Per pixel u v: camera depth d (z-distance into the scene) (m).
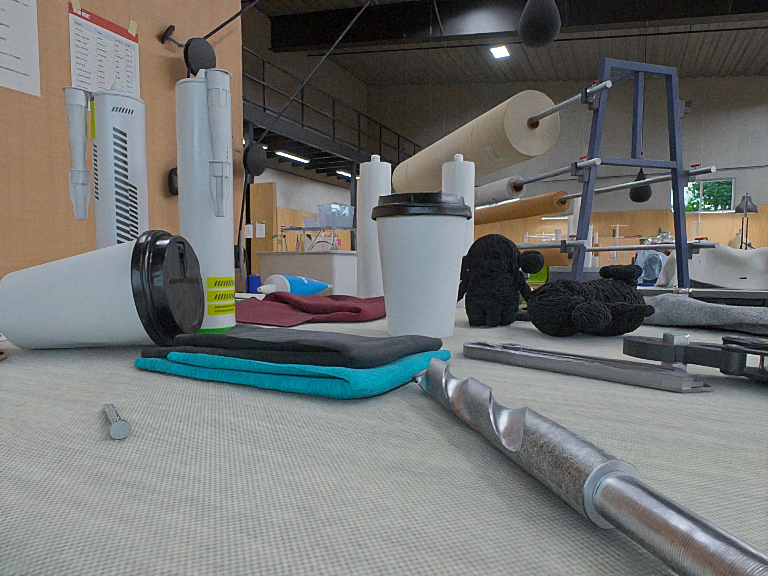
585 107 14.653
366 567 0.109
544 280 6.174
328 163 14.149
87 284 0.344
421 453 0.175
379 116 17.724
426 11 11.036
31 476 0.156
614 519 0.115
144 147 0.506
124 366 0.320
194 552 0.115
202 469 0.161
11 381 0.280
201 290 0.413
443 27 10.881
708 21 8.759
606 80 1.898
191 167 0.445
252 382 0.263
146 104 1.572
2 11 1.205
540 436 0.146
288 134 10.405
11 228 1.238
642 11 9.152
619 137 14.294
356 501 0.139
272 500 0.140
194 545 0.118
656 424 0.206
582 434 0.194
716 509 0.135
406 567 0.109
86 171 0.487
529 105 2.238
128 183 0.490
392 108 17.475
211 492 0.145
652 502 0.108
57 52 1.324
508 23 10.250
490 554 0.114
